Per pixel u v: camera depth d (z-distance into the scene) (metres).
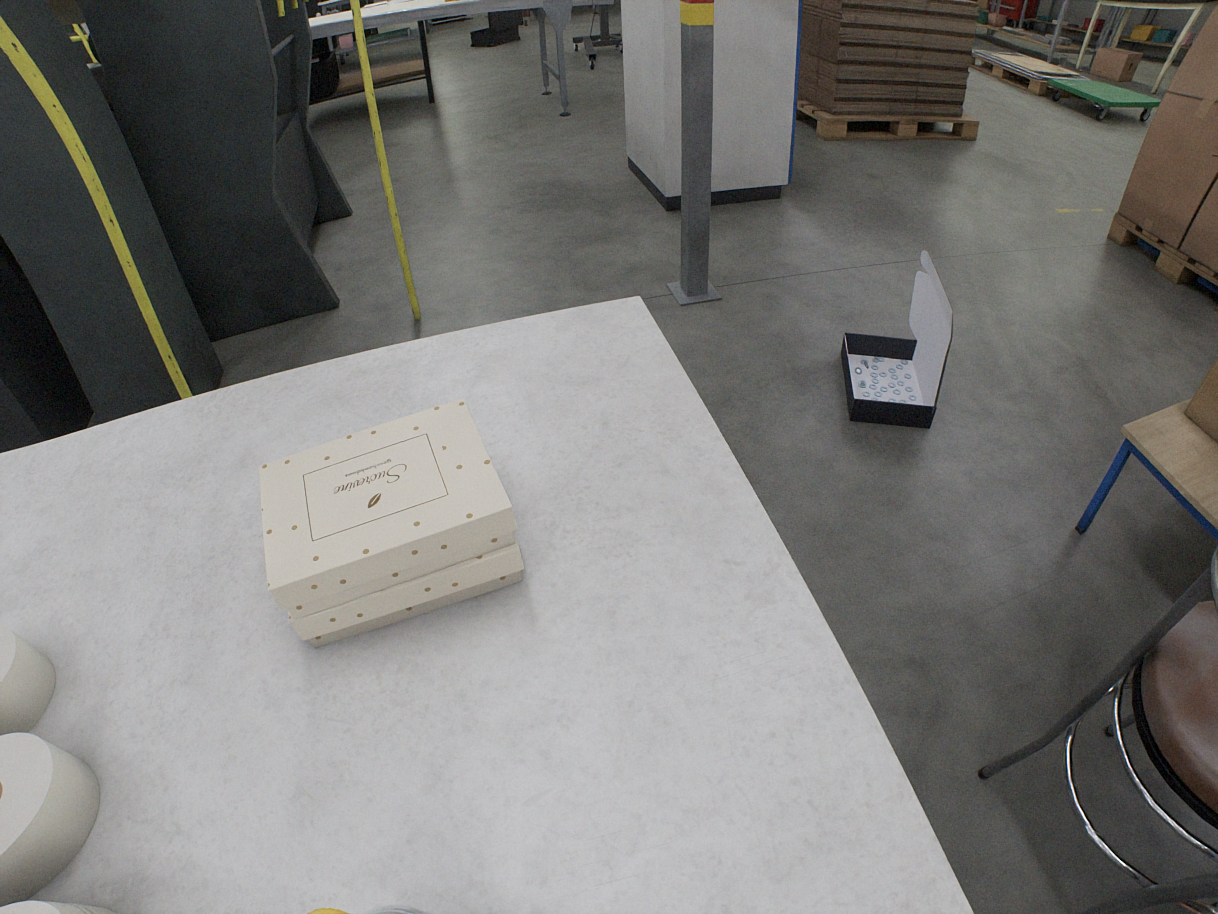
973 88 4.981
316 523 0.493
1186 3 5.136
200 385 1.953
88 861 0.372
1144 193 2.510
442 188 3.212
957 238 2.683
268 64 1.739
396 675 0.498
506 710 0.477
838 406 1.896
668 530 0.594
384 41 6.063
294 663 0.504
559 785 0.435
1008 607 1.383
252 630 0.526
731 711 0.470
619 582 0.557
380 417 0.720
